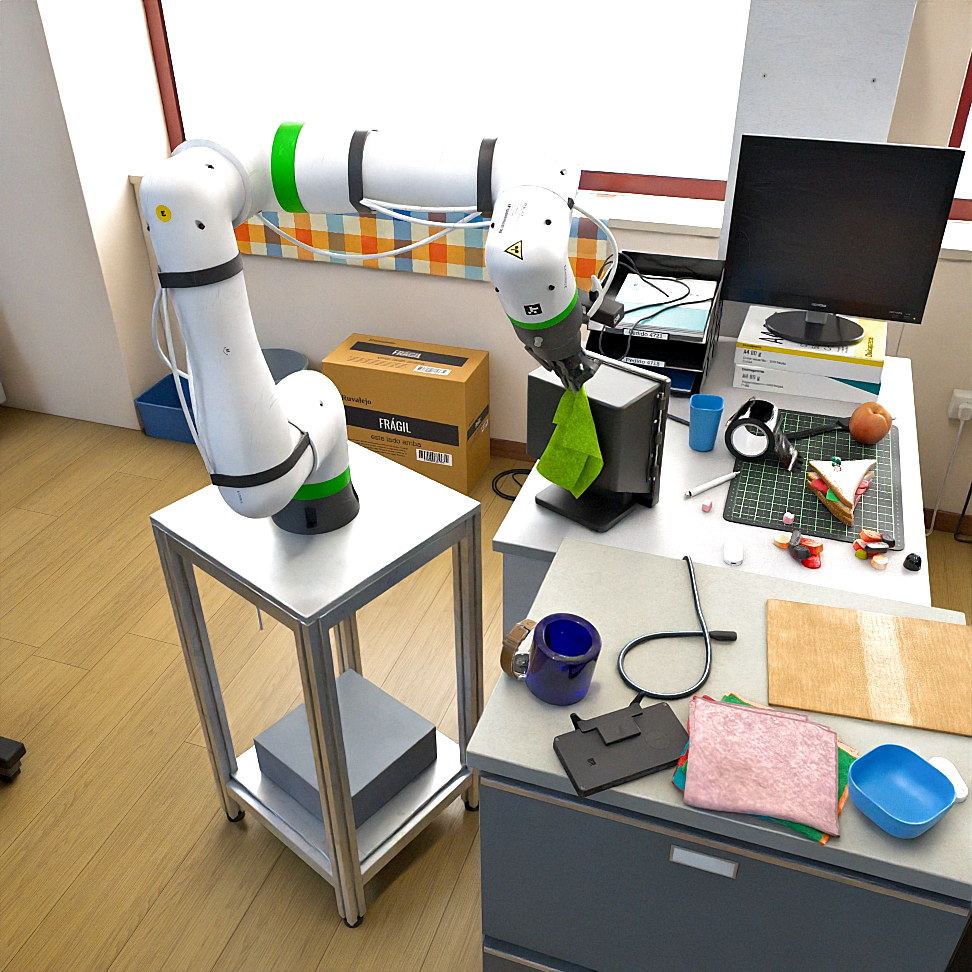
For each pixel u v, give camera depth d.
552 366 1.417
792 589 1.408
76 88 2.985
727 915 1.174
